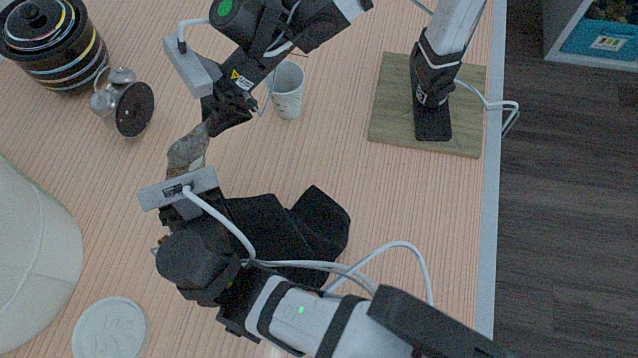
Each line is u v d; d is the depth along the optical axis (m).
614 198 1.555
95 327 0.713
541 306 1.405
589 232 1.505
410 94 0.885
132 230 0.797
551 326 1.378
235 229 0.463
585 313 1.392
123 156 0.864
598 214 1.532
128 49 0.982
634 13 1.832
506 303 1.412
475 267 0.750
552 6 1.828
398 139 0.841
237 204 0.803
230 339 0.712
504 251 1.485
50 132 0.894
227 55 0.966
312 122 0.885
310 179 0.831
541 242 1.495
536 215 1.537
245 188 0.827
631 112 1.706
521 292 1.426
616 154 1.630
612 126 1.681
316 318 0.359
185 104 0.913
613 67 1.785
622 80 1.771
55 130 0.895
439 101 0.833
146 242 0.787
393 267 0.754
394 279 0.745
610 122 1.689
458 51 0.708
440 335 0.298
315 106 0.902
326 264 0.535
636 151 1.632
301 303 0.394
